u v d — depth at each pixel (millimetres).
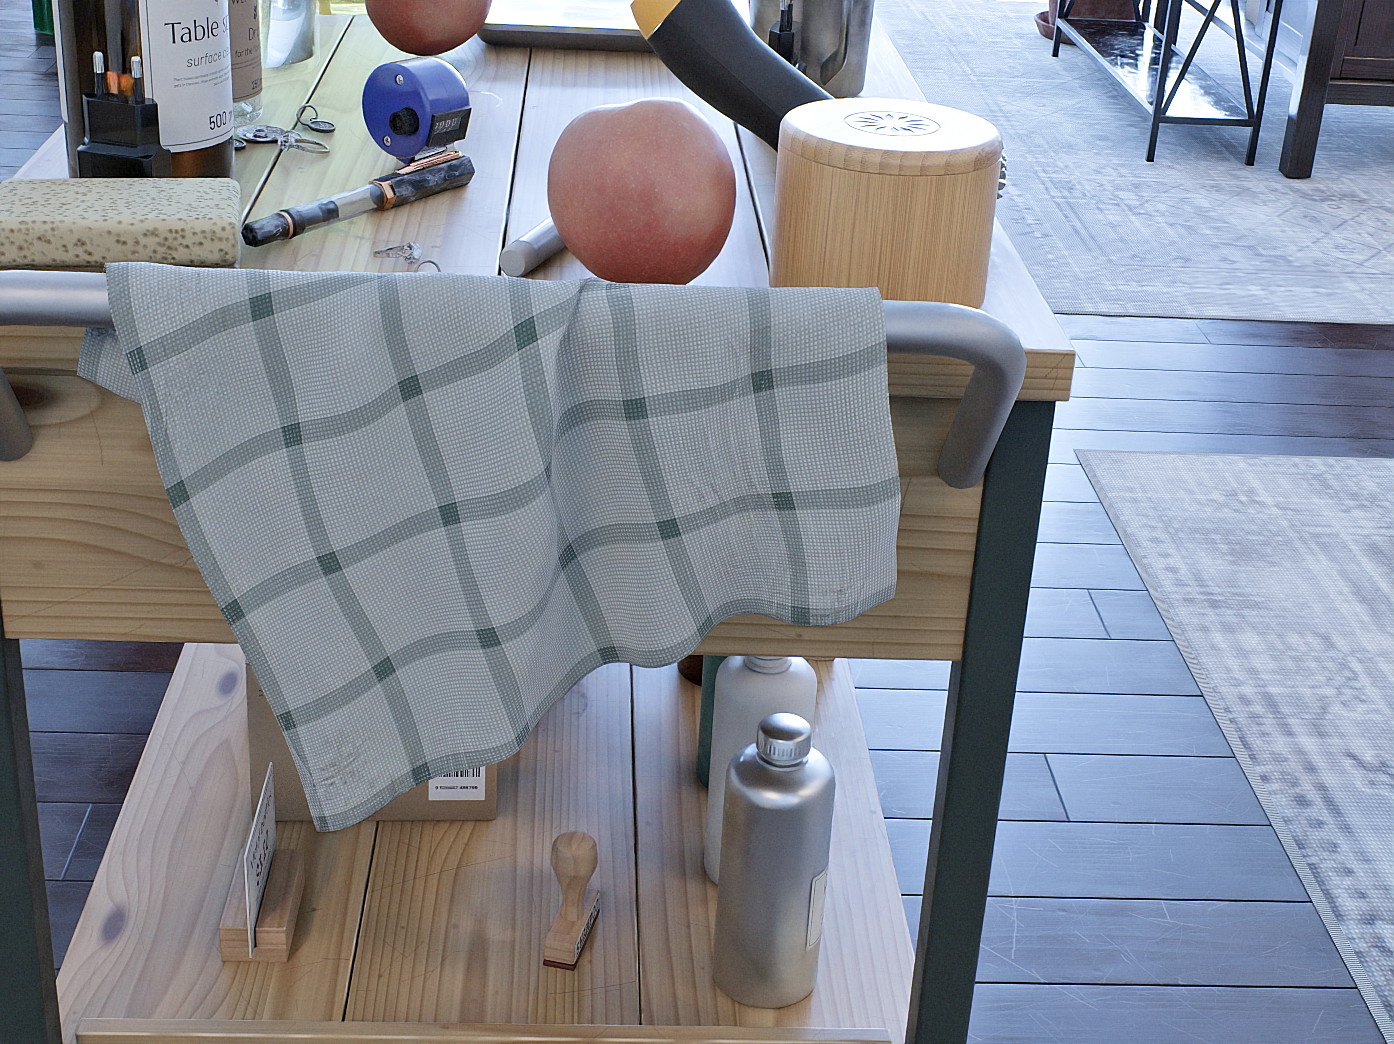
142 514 806
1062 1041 1702
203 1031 953
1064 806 2028
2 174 3804
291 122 1027
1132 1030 1720
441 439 712
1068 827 1995
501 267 824
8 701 838
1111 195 4044
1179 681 2272
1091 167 4232
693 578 741
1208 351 3259
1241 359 3233
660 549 733
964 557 829
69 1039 976
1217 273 3618
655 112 776
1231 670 2291
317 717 751
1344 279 3623
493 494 706
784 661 1065
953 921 906
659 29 915
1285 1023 1738
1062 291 3482
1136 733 2164
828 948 1070
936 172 769
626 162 770
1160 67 4207
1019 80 4927
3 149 3955
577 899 1048
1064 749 2127
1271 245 3791
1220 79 5052
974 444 775
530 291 694
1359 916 1876
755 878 988
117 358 717
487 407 700
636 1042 964
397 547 726
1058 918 1858
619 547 746
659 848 1145
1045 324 807
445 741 756
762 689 1055
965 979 920
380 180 895
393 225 880
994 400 743
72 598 821
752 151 1021
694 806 1185
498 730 744
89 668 2176
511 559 714
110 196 810
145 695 2132
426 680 750
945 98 4719
